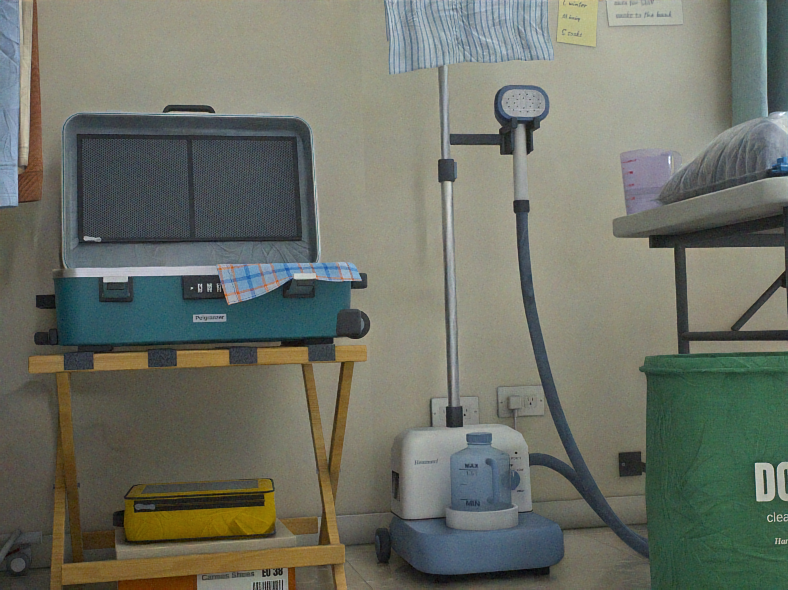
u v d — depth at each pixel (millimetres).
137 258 2420
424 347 2666
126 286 1914
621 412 2770
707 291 2837
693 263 2832
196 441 2537
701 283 2835
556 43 2777
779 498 1729
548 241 2748
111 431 2497
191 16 2579
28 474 2454
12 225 2470
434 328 2674
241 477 2556
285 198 2519
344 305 2076
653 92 2829
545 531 2192
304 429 2593
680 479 1799
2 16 1638
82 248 2397
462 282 2695
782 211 2084
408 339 2658
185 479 2528
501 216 2724
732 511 1740
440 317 2678
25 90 1872
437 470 2339
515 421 2683
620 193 2797
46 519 2458
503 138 2499
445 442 2354
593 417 2753
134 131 2481
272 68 2615
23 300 2468
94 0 2532
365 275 2109
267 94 2610
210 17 2589
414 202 2677
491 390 2698
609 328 2774
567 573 2224
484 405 2693
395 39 2243
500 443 2378
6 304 2460
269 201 2509
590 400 2754
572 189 2769
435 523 2289
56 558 1992
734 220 2235
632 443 2773
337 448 2166
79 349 1979
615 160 2798
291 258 2499
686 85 2851
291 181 2531
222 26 2594
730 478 1745
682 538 1796
